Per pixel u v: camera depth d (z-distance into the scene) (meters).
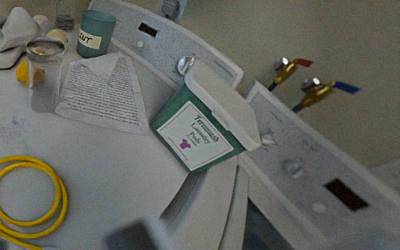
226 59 0.146
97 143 0.196
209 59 0.194
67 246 0.065
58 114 0.248
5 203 0.118
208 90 0.101
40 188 0.140
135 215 0.083
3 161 0.165
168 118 0.162
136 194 0.112
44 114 0.248
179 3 0.342
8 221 0.093
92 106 0.260
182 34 0.271
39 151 0.188
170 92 0.276
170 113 0.159
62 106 0.258
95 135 0.209
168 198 0.084
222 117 0.067
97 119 0.234
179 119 0.140
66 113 0.247
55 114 0.248
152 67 0.354
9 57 0.340
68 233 0.082
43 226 0.093
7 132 0.214
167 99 0.258
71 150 0.189
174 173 0.116
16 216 0.103
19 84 0.312
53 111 0.254
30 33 0.355
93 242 0.065
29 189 0.138
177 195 0.104
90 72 0.348
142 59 0.387
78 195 0.129
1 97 0.278
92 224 0.089
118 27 0.479
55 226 0.089
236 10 0.128
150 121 0.217
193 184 0.091
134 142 0.187
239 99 0.067
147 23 0.376
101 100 0.272
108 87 0.303
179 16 0.359
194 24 0.306
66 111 0.251
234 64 0.123
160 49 0.334
